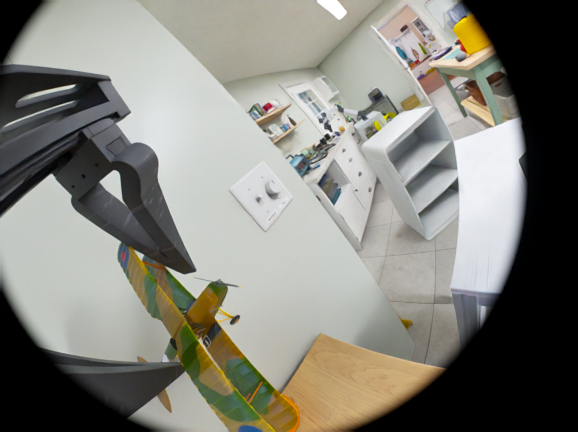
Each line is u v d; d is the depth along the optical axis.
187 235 0.263
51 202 0.170
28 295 0.108
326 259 0.383
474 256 0.139
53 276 0.139
